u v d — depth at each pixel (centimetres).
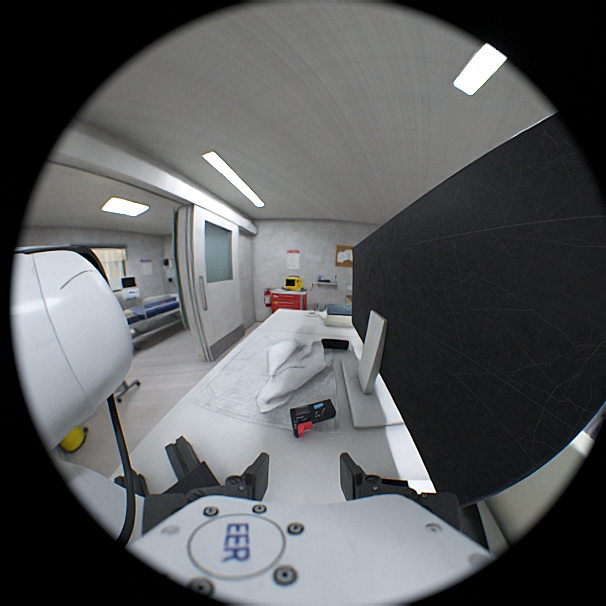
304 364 43.5
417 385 15.3
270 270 287.5
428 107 28.3
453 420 8.3
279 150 84.2
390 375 23.6
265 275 291.0
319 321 87.6
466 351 8.6
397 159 81.0
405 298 19.3
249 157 88.1
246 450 17.3
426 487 9.5
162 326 186.1
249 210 209.9
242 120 48.7
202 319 143.4
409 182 107.1
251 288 291.3
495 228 5.3
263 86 27.8
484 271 6.9
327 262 278.5
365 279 39.2
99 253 102.8
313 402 30.4
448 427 8.6
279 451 18.4
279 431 22.4
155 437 12.3
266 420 24.2
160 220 172.9
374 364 28.9
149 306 175.3
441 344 11.9
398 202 153.1
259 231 264.5
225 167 93.8
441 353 11.8
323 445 20.2
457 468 5.5
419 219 13.9
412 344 17.4
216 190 132.8
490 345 6.4
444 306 11.6
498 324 5.8
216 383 31.3
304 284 293.4
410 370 17.3
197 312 139.0
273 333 66.4
